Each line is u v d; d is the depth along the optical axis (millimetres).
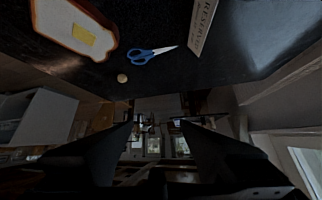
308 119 474
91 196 56
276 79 504
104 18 170
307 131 454
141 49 233
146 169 4540
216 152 65
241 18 182
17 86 1702
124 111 3375
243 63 299
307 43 238
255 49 250
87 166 57
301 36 220
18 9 160
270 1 160
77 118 4482
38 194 54
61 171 58
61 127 1808
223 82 404
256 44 236
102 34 180
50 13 148
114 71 316
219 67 313
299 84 492
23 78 1490
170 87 431
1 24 179
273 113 655
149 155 6529
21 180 3768
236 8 167
